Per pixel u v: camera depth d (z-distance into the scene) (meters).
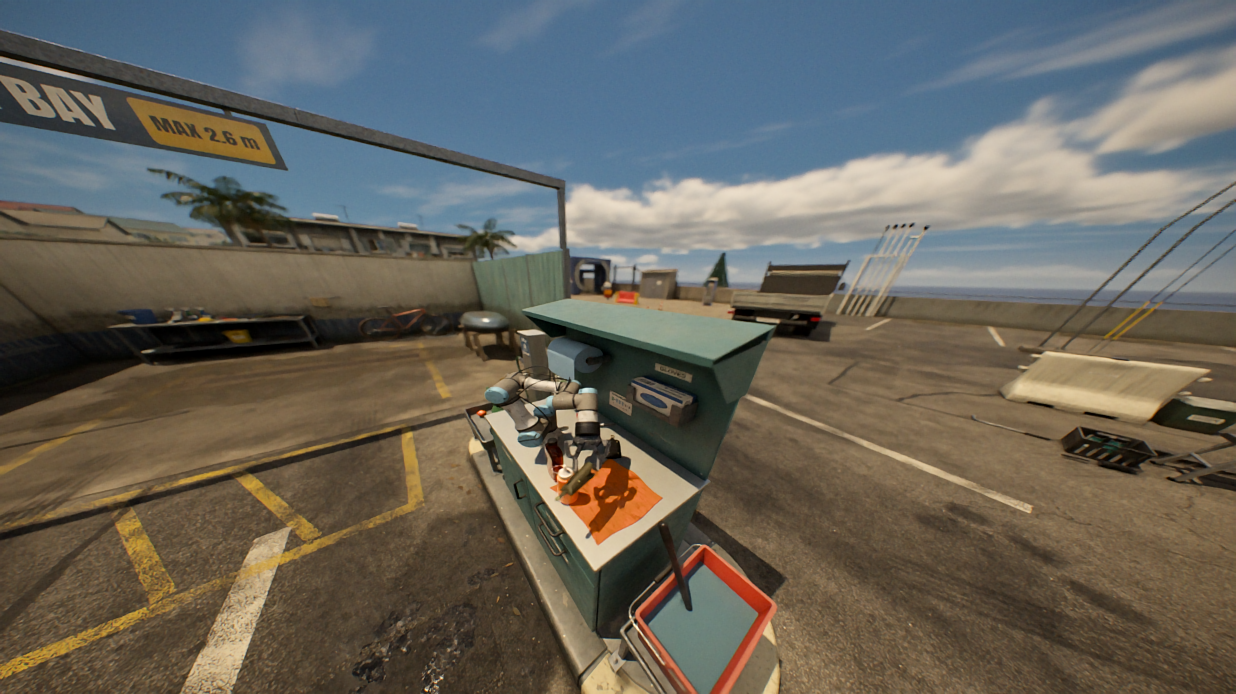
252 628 1.052
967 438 2.468
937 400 3.272
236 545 1.372
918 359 5.062
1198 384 4.014
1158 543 1.483
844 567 1.324
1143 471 2.004
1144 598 1.217
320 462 1.986
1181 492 1.860
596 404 0.781
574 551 0.749
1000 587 1.250
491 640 1.031
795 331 7.138
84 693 0.884
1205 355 5.828
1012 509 1.690
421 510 1.597
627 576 0.848
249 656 0.977
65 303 3.666
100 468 1.880
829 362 4.750
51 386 3.165
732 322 0.646
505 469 1.376
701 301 18.057
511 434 1.129
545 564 1.199
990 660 1.005
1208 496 1.829
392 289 5.712
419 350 4.987
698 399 0.797
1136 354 5.794
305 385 3.334
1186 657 1.024
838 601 1.182
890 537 1.486
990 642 1.056
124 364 3.945
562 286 3.385
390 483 1.799
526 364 1.836
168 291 4.102
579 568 0.766
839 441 2.381
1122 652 1.035
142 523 1.480
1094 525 1.587
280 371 3.788
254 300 4.649
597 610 0.836
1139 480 1.969
